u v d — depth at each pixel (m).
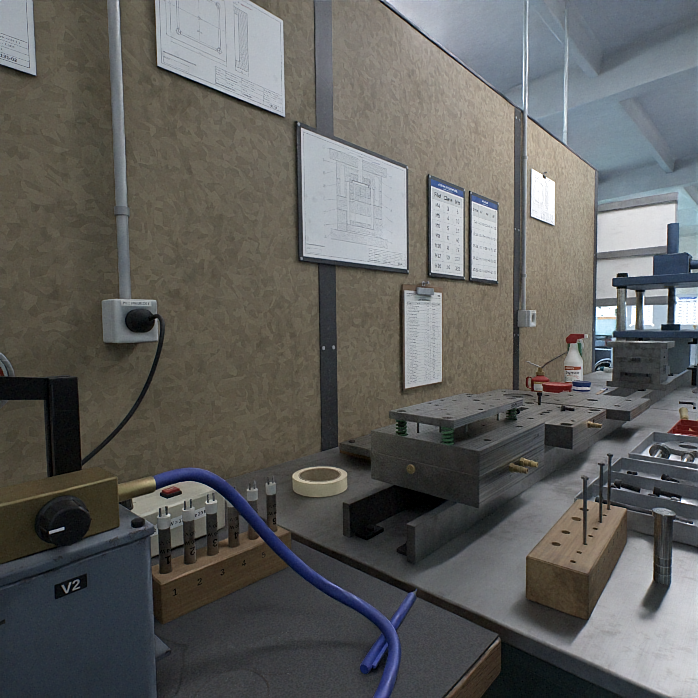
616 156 5.398
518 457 0.751
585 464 1.014
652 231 2.679
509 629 0.479
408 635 0.468
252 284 1.017
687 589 0.541
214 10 0.925
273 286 1.059
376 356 1.337
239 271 0.992
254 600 0.531
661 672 0.414
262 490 0.883
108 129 0.793
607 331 9.139
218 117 0.945
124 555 0.347
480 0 2.747
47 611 0.311
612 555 0.576
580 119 4.389
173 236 0.883
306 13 1.107
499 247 1.892
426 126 1.487
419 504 0.804
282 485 0.909
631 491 0.840
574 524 0.602
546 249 2.266
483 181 1.776
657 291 2.678
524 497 0.829
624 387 1.804
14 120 0.697
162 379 0.875
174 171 0.880
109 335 0.772
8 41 0.684
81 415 0.775
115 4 0.774
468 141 1.684
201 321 0.931
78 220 0.764
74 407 0.390
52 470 0.394
